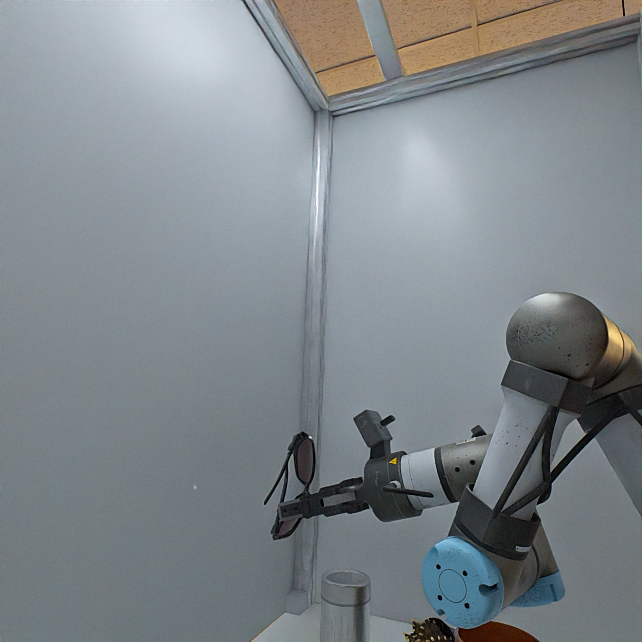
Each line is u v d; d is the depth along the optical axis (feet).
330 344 2.811
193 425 1.781
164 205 1.681
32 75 1.232
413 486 1.640
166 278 1.674
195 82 1.887
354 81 8.279
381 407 2.607
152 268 1.610
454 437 2.419
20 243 1.179
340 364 2.759
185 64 1.832
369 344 2.710
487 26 7.019
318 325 2.760
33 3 1.246
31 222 1.209
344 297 2.836
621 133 2.389
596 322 1.099
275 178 2.514
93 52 1.420
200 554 1.790
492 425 2.358
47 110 1.267
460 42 7.352
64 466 1.267
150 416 1.572
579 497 2.150
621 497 2.088
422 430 2.492
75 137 1.345
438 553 1.207
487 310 2.480
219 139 2.029
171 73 1.751
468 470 1.567
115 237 1.464
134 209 1.544
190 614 1.724
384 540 2.459
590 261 2.327
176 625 1.652
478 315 2.493
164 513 1.617
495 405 2.371
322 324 2.818
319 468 2.669
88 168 1.381
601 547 2.081
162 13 1.721
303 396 2.707
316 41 7.436
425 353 2.567
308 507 1.732
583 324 1.105
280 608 2.366
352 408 2.674
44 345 1.227
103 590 1.371
